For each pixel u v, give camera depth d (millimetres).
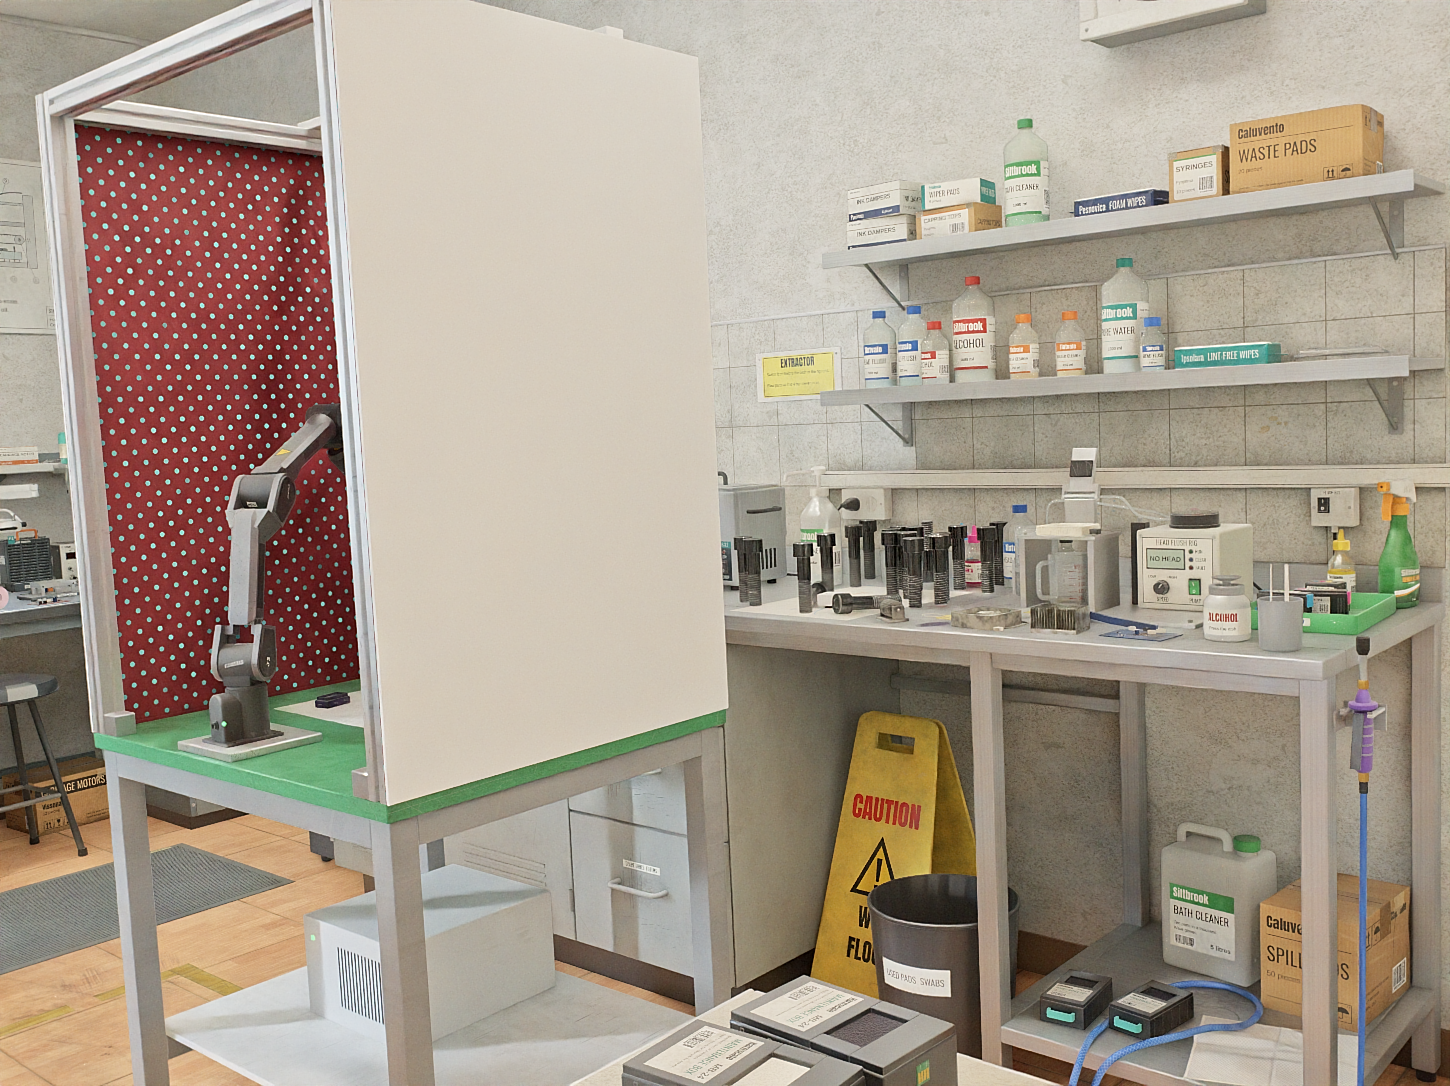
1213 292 2663
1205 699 2763
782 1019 956
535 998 2496
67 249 2291
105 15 4766
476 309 1913
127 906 2388
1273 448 2617
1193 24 2609
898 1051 901
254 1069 2266
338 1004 2417
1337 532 2556
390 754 1823
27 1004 3165
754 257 3411
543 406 2010
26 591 4566
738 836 2818
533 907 2501
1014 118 2912
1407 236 2436
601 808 3015
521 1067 2229
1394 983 2438
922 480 3113
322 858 4123
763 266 3395
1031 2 2860
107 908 3792
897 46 3082
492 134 1926
